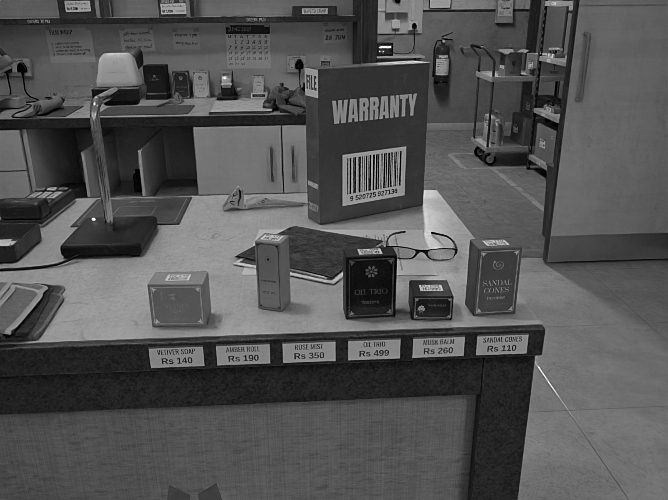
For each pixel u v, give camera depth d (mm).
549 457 1985
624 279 3244
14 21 2690
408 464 934
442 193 4713
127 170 3131
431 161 5654
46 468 896
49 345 788
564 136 3191
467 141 6446
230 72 2918
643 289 3131
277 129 2529
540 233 3892
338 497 947
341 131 1164
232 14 2926
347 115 1160
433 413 905
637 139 3221
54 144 2781
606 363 2496
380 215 1257
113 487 915
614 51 3058
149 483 917
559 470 1930
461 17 6587
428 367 856
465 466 942
